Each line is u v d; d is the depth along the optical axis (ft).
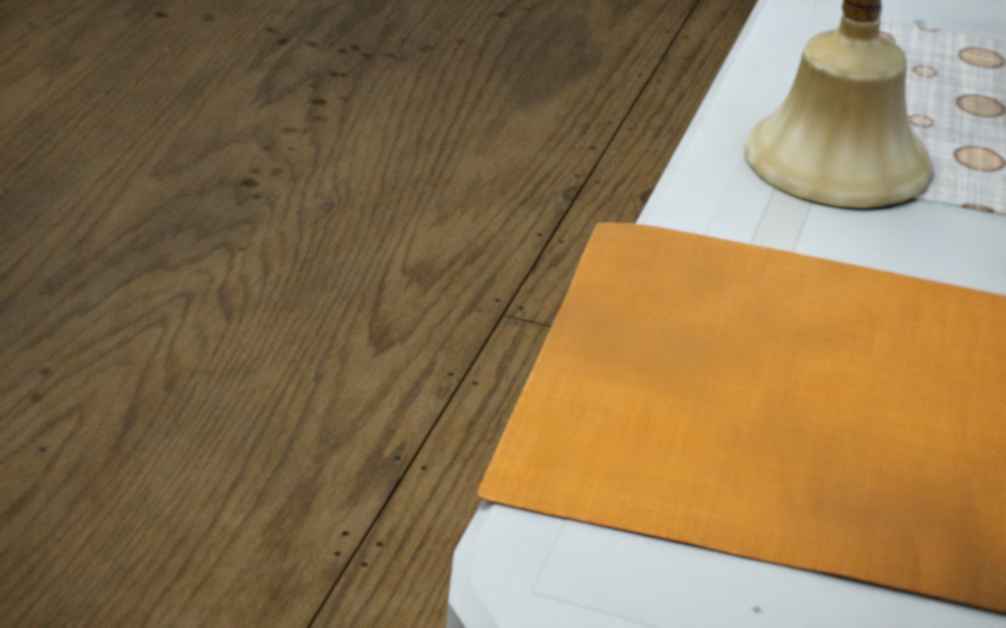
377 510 5.777
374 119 7.860
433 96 8.076
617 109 8.119
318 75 8.150
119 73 8.015
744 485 2.083
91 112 7.710
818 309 2.396
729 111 2.843
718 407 2.201
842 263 2.494
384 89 8.092
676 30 8.838
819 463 2.128
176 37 8.343
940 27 3.167
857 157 2.619
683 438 2.146
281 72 8.145
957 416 2.221
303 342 6.484
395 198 7.340
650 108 8.153
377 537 5.673
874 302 2.421
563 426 2.148
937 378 2.289
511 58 8.444
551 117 8.007
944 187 2.690
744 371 2.267
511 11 8.858
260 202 7.230
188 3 8.642
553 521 2.014
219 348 6.412
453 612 1.920
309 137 7.687
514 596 1.911
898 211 2.632
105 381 6.203
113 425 6.013
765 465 2.117
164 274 6.761
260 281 6.776
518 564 1.952
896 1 3.242
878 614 1.931
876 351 2.327
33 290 6.606
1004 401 2.260
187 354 6.368
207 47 8.286
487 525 2.000
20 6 8.477
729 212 2.589
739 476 2.094
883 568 1.980
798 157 2.642
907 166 2.651
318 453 5.984
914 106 2.898
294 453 5.974
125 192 7.209
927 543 2.020
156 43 8.278
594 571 1.951
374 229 7.136
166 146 7.528
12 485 5.725
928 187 2.686
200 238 6.981
